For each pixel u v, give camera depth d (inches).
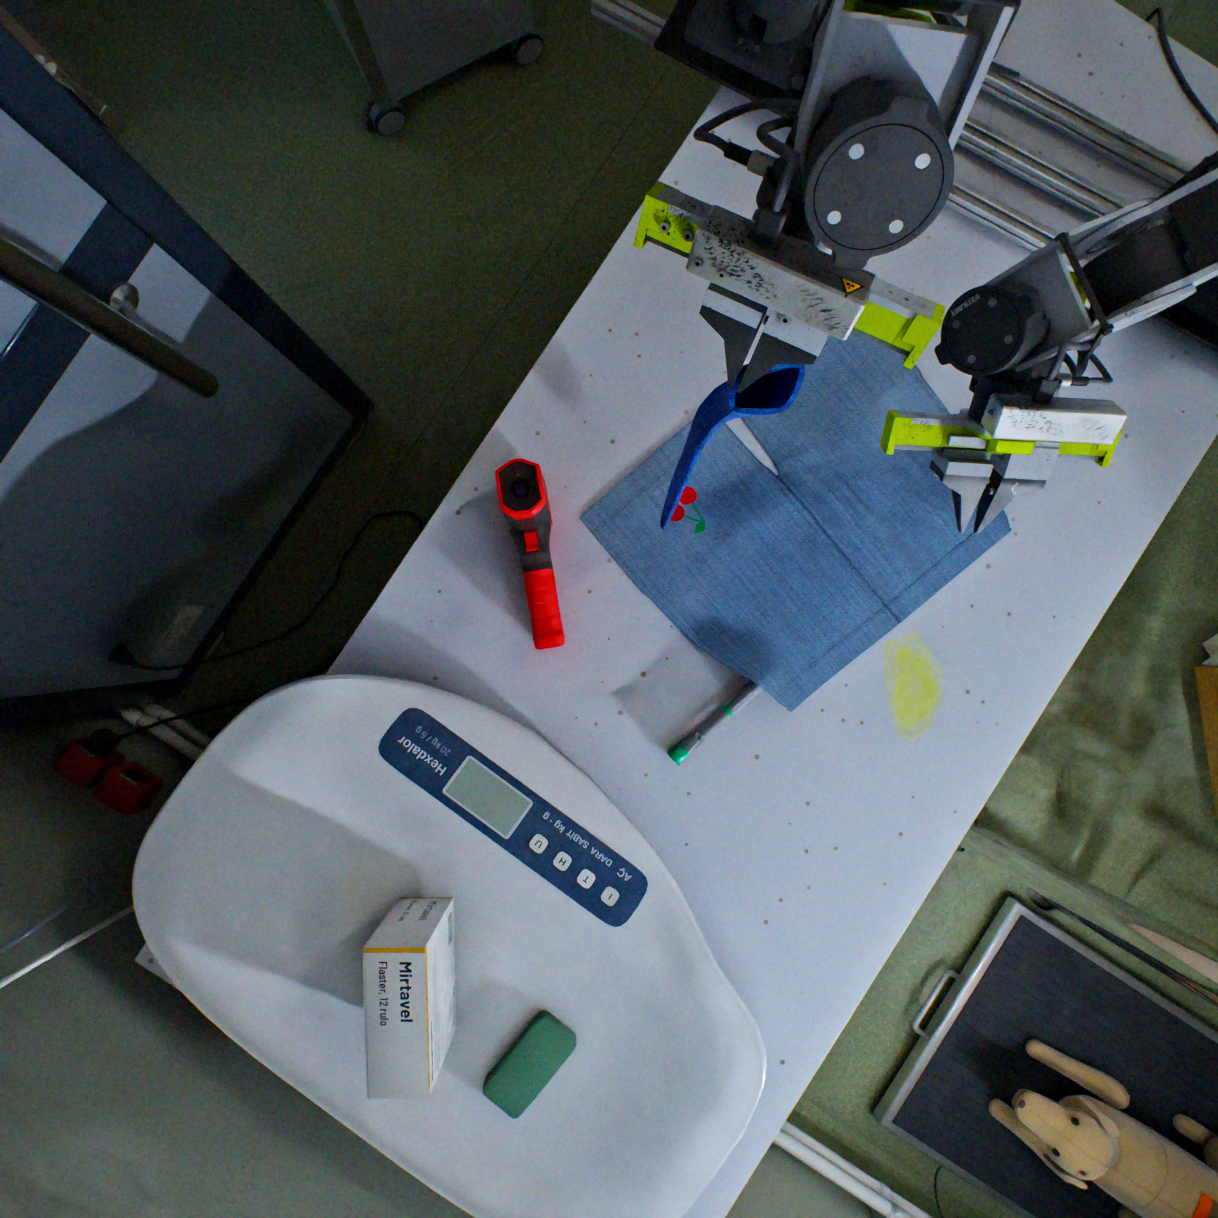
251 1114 31.84
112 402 35.55
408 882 30.55
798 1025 32.32
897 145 12.45
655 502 32.89
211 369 40.51
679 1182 29.15
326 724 29.94
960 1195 64.64
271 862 30.12
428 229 66.77
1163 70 34.02
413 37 58.52
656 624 32.81
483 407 66.31
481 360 66.45
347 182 66.80
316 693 29.88
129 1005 33.18
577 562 32.84
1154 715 66.32
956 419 24.89
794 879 32.53
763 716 32.74
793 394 20.88
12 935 32.85
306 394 50.70
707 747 32.66
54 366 31.33
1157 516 33.32
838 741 32.76
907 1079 62.71
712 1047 29.50
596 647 32.73
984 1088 62.61
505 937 30.54
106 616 45.18
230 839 29.61
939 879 65.53
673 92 67.55
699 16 32.08
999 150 32.94
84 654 45.45
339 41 67.23
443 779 30.21
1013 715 32.92
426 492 65.98
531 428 33.01
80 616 42.94
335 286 66.47
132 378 35.79
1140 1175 56.17
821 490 32.99
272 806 29.83
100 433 36.03
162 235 32.27
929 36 12.48
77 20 66.92
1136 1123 59.18
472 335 66.51
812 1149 56.46
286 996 29.92
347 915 30.46
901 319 17.38
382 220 66.74
